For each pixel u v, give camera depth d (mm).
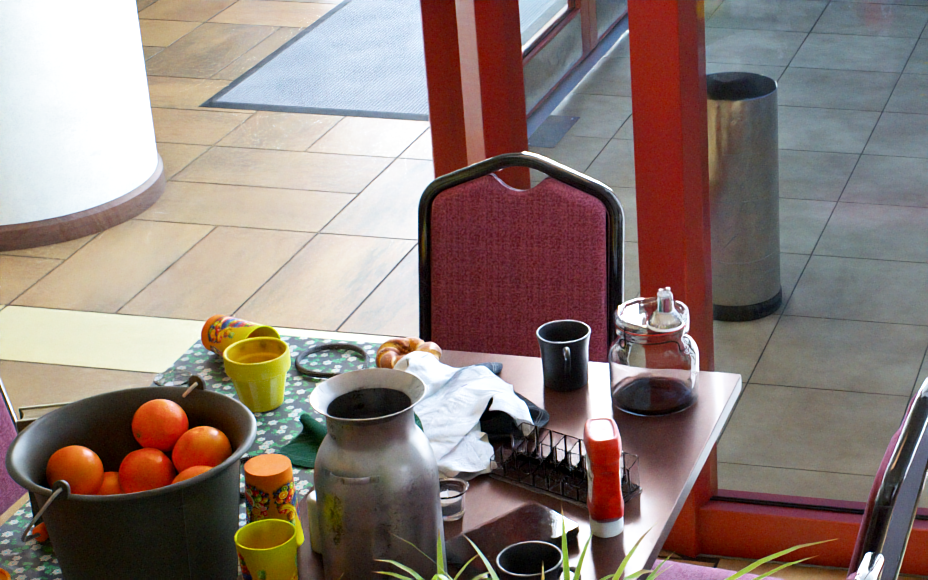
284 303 5660
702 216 4223
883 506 2990
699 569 3550
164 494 2781
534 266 4010
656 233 4208
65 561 2855
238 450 2851
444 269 4036
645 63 4070
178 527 2822
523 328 4037
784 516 4419
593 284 4003
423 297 4070
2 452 3649
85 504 2768
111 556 2813
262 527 2908
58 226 6023
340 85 7256
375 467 2834
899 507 3144
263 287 5755
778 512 4433
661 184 4158
